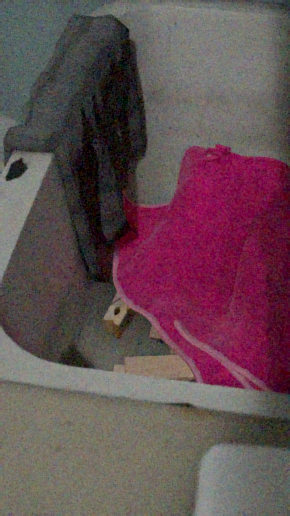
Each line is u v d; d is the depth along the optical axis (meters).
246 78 0.728
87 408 0.277
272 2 0.733
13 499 0.250
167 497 0.251
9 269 0.445
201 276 0.628
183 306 0.590
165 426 0.272
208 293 0.618
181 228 0.641
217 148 0.675
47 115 0.550
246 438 0.268
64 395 0.282
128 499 0.250
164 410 0.277
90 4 0.769
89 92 0.571
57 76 0.585
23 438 0.268
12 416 0.274
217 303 0.612
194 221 0.648
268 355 0.538
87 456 0.263
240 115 0.756
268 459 0.231
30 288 0.484
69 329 0.574
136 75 0.726
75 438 0.268
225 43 0.708
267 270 0.587
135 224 0.709
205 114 0.762
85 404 0.279
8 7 0.785
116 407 0.278
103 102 0.623
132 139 0.733
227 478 0.227
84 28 0.651
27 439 0.267
